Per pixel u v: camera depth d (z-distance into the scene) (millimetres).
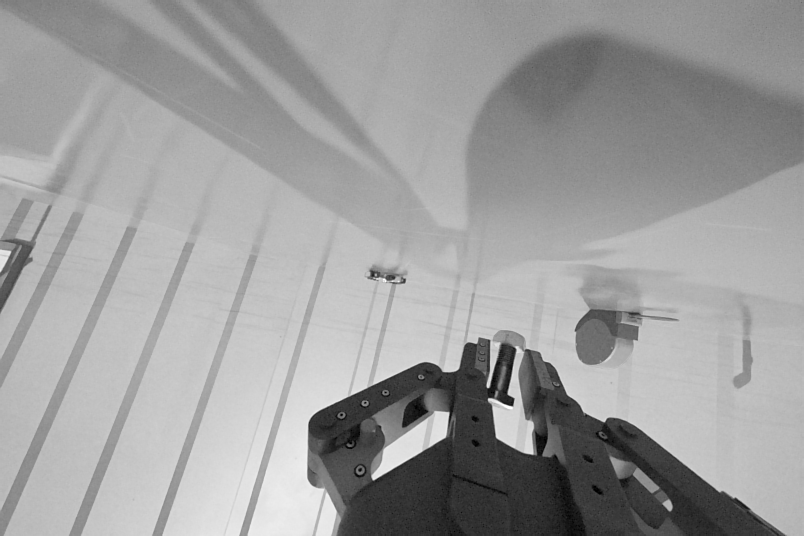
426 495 60
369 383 879
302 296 951
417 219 196
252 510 842
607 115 74
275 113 100
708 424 791
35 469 935
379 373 901
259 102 95
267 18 63
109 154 176
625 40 54
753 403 792
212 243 743
